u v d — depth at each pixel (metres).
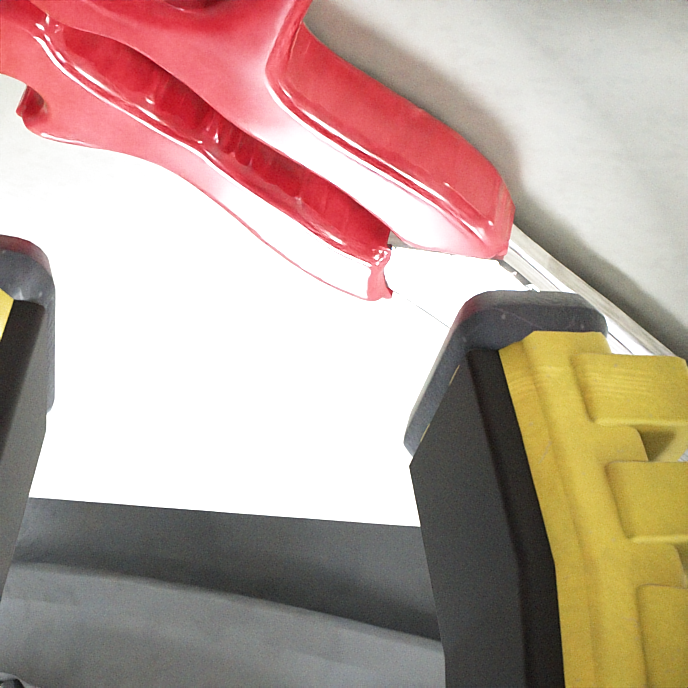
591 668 0.072
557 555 0.078
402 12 0.101
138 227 0.160
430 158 0.111
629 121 0.105
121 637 0.574
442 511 0.094
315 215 0.125
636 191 0.115
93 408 0.251
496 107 0.110
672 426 0.084
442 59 0.106
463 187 0.113
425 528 0.099
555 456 0.082
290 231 0.128
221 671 0.536
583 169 0.115
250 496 0.282
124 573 0.569
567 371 0.086
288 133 0.109
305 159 0.112
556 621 0.075
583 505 0.079
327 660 0.516
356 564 0.532
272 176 0.122
